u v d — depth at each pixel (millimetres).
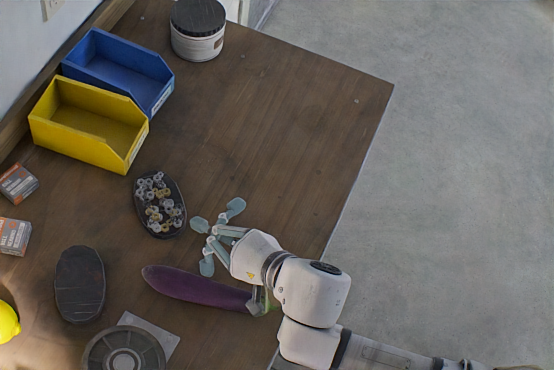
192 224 1190
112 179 1297
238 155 1331
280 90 1431
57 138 1298
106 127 1367
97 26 1472
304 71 1464
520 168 2398
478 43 2799
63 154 1332
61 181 1294
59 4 1327
